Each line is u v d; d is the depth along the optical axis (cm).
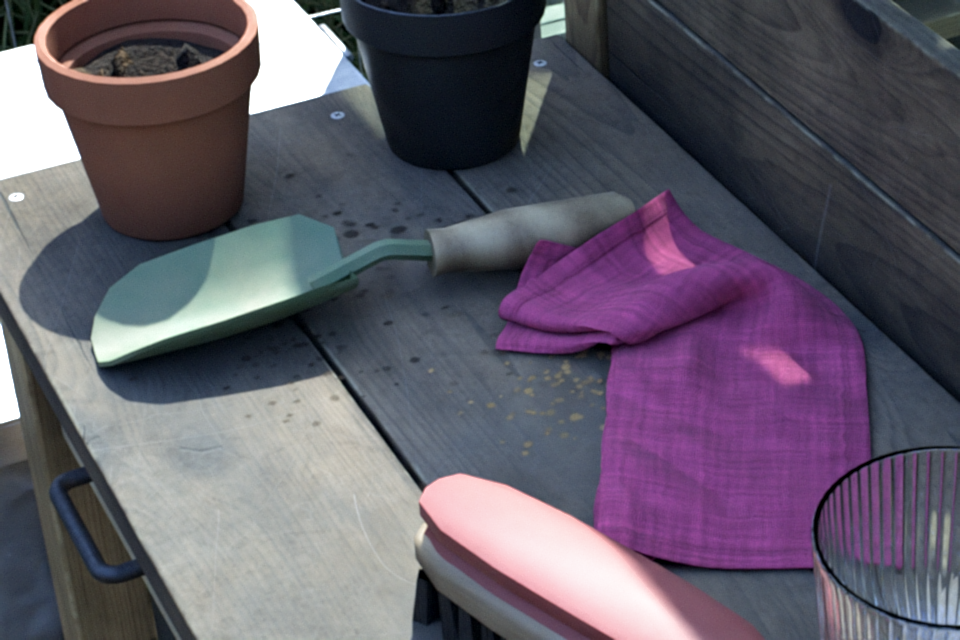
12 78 185.7
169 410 119.2
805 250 132.5
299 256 127.1
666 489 112.4
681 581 98.9
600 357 123.1
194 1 134.1
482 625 102.7
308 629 105.7
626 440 115.5
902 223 122.0
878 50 119.2
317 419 118.6
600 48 148.9
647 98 145.6
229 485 114.2
